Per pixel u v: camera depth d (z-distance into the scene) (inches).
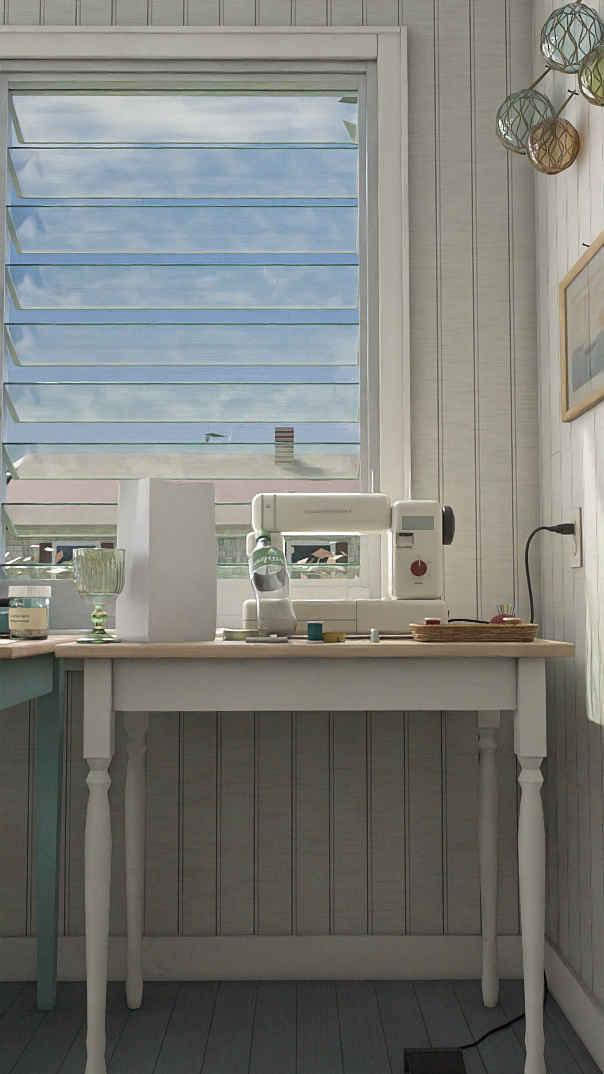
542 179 89.21
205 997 83.24
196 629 71.15
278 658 67.38
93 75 93.04
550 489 86.53
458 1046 73.94
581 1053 72.76
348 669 67.36
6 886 87.99
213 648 65.30
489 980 81.11
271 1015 79.57
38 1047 73.90
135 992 80.86
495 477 90.48
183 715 89.00
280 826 88.46
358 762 88.84
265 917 87.96
